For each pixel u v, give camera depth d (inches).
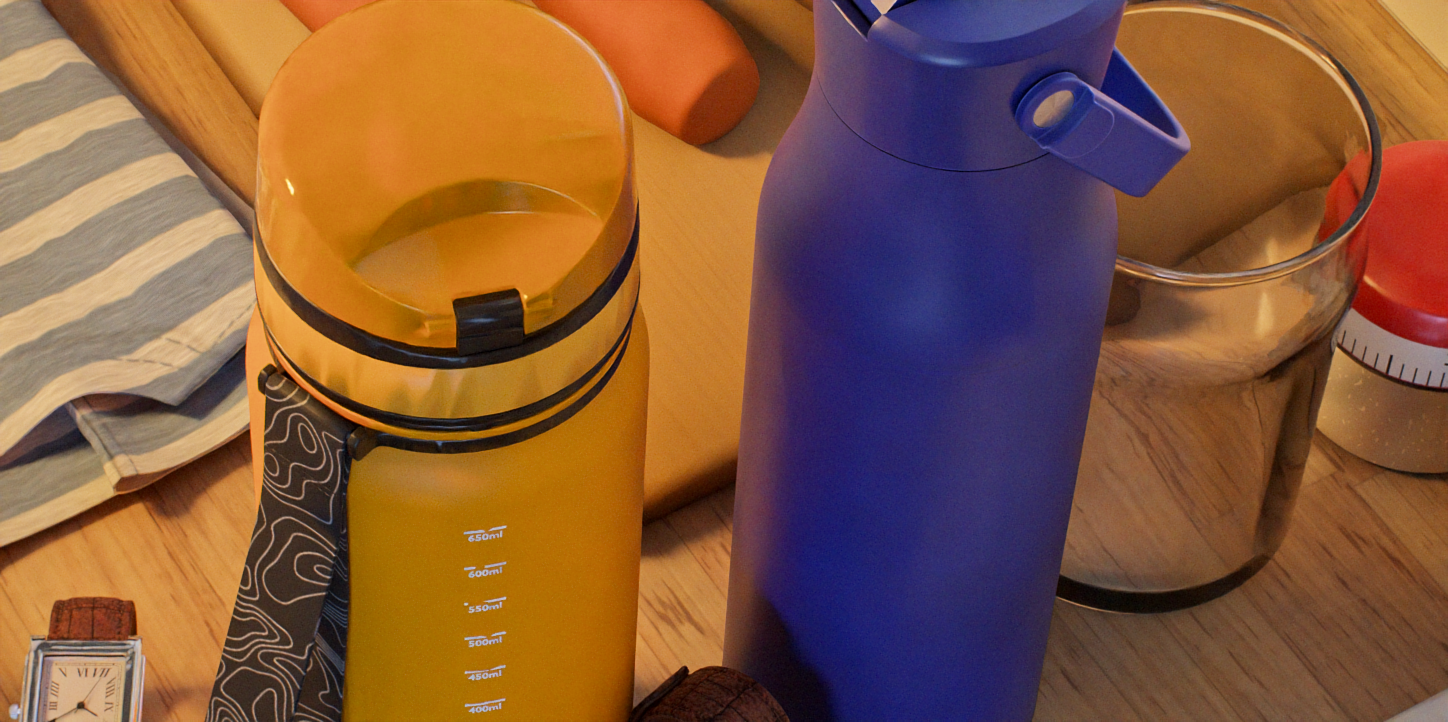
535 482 30.70
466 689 32.45
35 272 39.29
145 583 37.90
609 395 30.99
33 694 35.15
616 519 31.97
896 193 30.89
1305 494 39.20
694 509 38.74
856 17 30.01
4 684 37.12
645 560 38.34
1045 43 29.69
